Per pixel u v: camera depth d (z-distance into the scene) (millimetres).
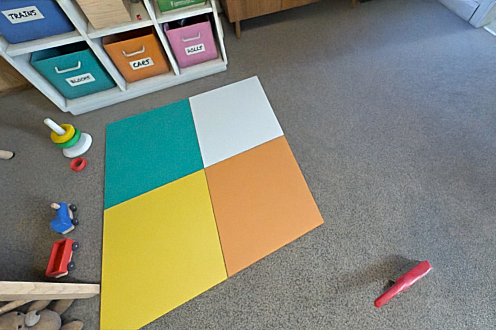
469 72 1408
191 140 1061
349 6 1785
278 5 1404
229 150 1040
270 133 1099
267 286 768
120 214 871
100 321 698
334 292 766
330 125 1146
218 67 1300
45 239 819
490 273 814
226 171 983
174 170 977
